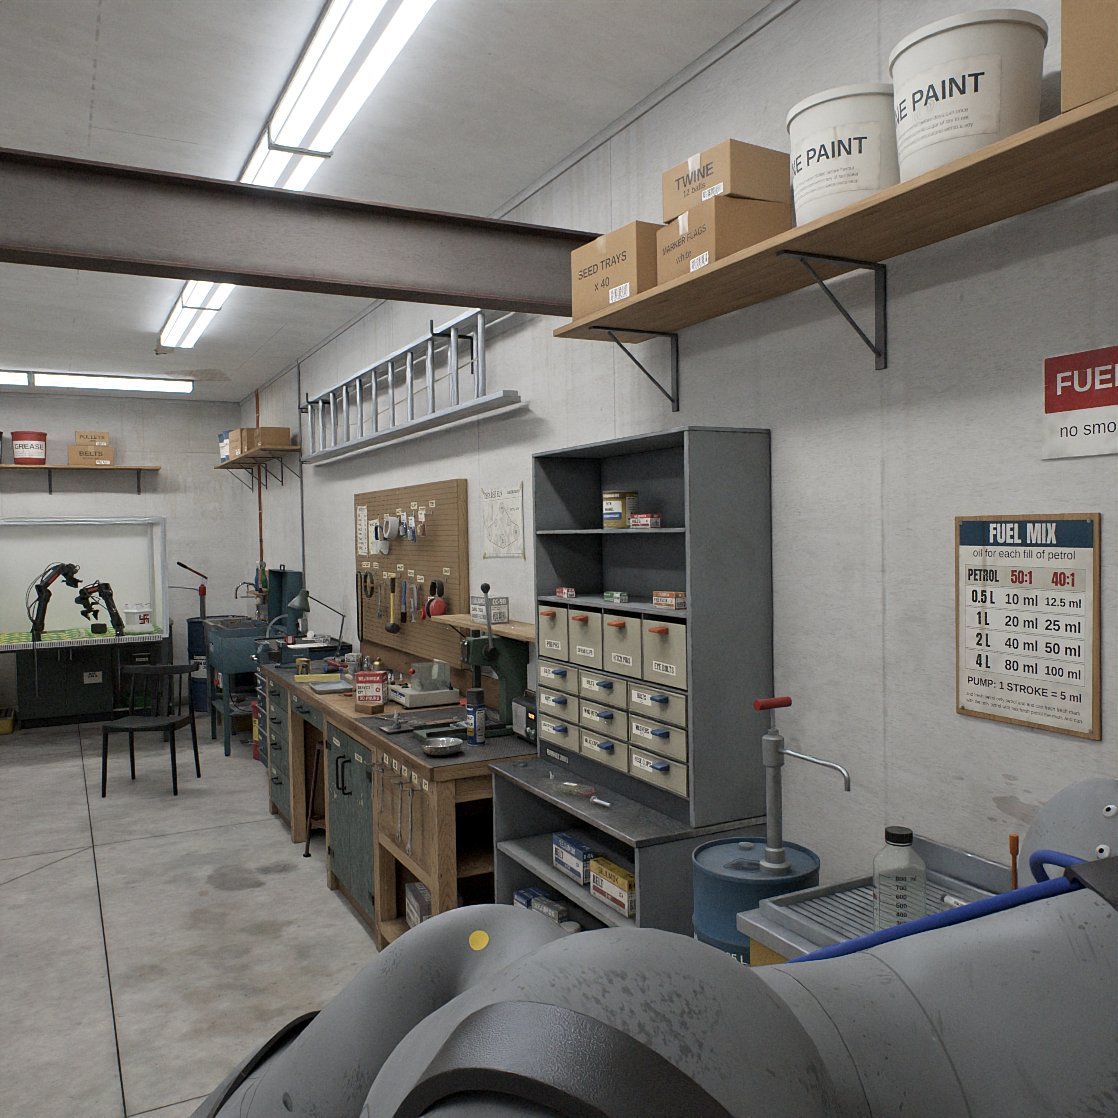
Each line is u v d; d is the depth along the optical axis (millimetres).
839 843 2440
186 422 9748
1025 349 1935
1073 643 1853
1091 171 1680
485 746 3538
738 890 2118
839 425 2396
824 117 1993
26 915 4380
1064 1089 266
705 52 2813
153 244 2743
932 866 2130
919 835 2174
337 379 6584
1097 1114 263
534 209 3856
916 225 1960
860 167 1971
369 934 4091
